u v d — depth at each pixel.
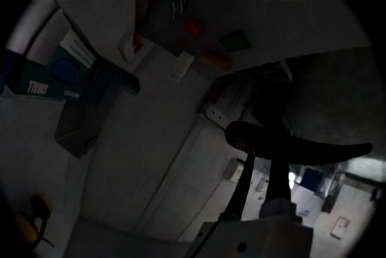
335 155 0.070
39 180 0.177
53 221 0.253
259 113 1.392
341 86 0.582
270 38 0.251
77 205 0.751
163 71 1.100
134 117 1.064
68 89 0.173
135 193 1.139
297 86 1.155
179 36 0.465
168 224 1.334
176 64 0.542
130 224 1.142
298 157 0.102
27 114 0.105
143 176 1.154
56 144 0.274
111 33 0.292
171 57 1.105
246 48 0.329
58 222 0.312
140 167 1.135
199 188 1.412
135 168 1.117
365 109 0.401
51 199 0.258
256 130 0.139
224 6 0.230
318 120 1.286
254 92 1.473
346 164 1.257
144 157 1.139
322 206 1.831
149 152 1.152
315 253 1.032
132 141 1.082
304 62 0.797
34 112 0.128
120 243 0.907
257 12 0.196
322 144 0.087
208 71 0.651
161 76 1.101
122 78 0.354
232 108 1.364
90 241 0.657
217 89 1.267
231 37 0.320
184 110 1.225
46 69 0.085
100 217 0.988
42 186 0.194
